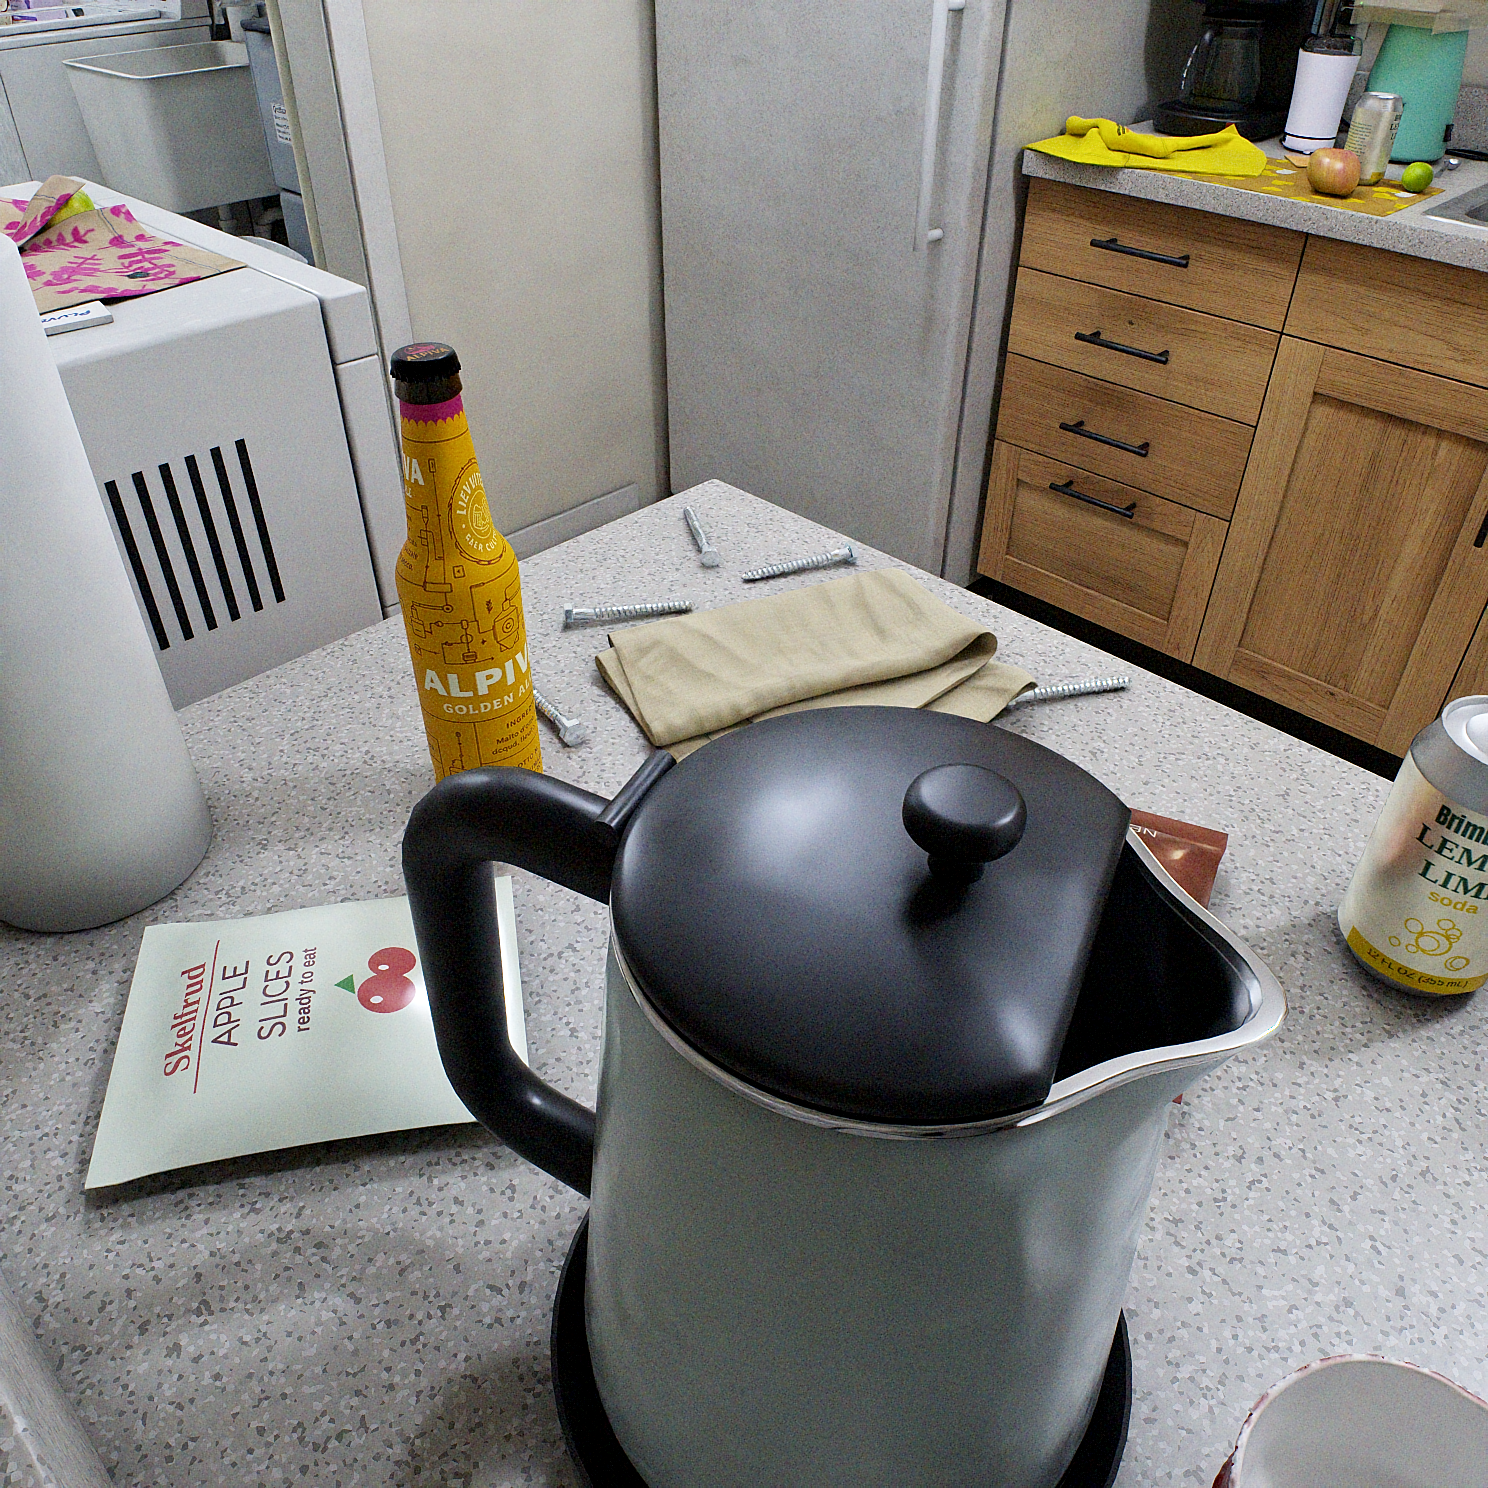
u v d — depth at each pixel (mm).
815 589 720
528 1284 395
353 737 638
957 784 229
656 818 255
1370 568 1824
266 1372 370
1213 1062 220
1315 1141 439
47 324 647
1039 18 1810
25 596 435
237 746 631
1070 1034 324
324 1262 401
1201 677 2216
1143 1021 271
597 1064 468
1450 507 1698
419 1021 452
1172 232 1808
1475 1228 409
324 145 1979
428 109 2014
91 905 516
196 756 624
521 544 2591
